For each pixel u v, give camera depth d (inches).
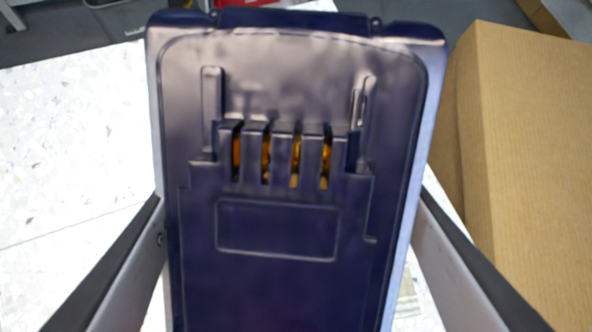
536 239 29.89
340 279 3.02
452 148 39.60
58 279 15.50
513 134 33.93
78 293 2.43
